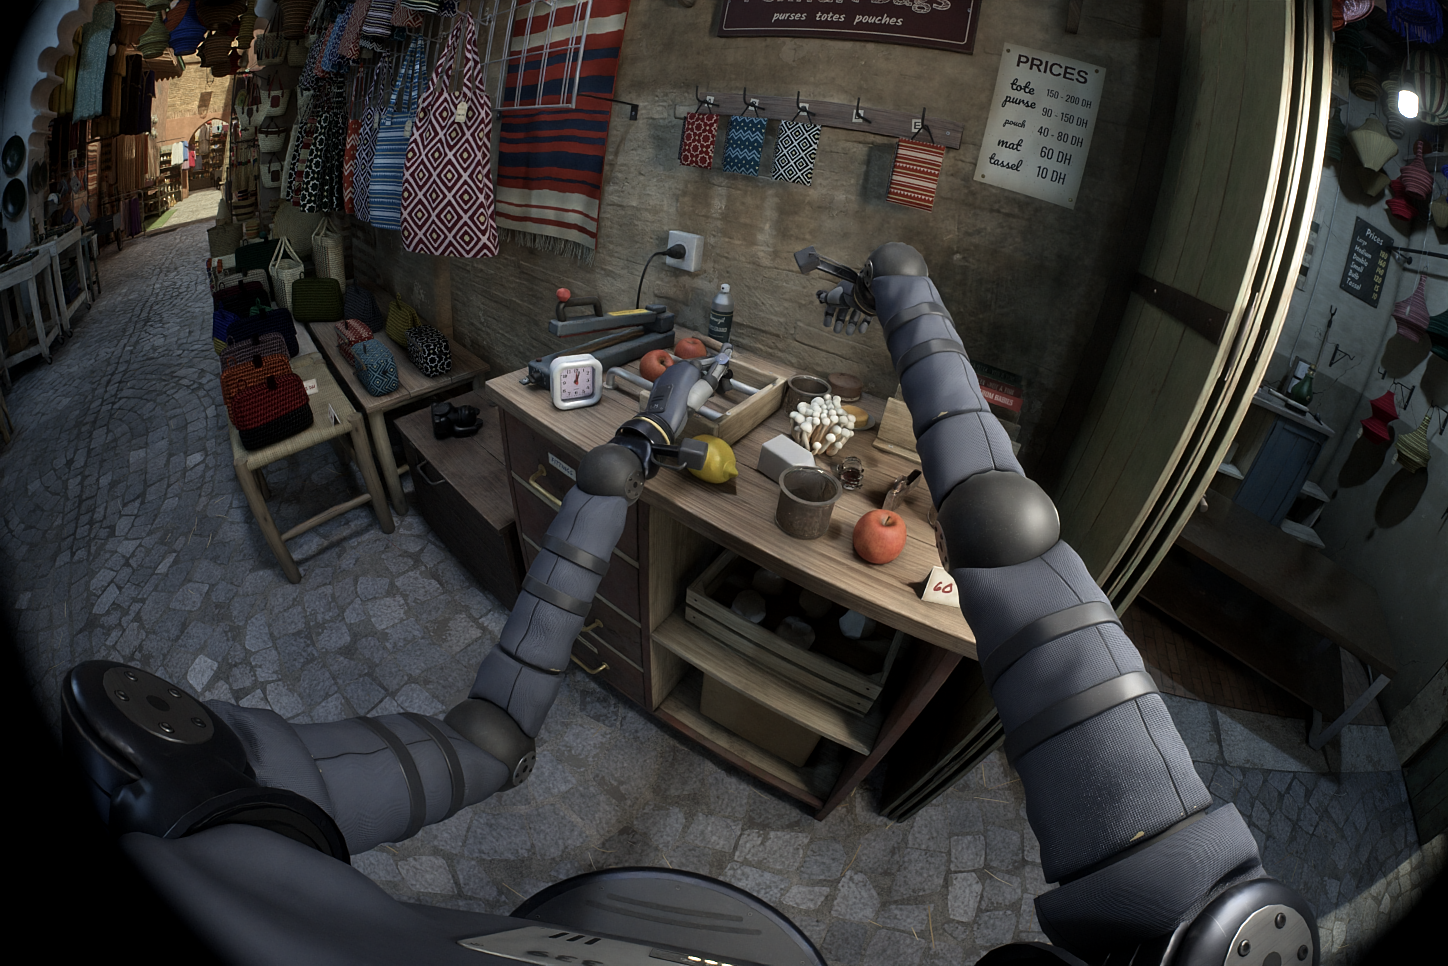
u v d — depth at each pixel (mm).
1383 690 623
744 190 996
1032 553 275
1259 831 448
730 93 933
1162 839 90
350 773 122
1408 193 923
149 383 1082
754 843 668
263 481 1010
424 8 867
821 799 721
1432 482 805
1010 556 275
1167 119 589
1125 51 597
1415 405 1039
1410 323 1018
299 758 95
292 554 911
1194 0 450
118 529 461
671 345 1025
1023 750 169
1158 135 605
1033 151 723
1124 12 574
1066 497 694
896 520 527
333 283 1441
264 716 99
